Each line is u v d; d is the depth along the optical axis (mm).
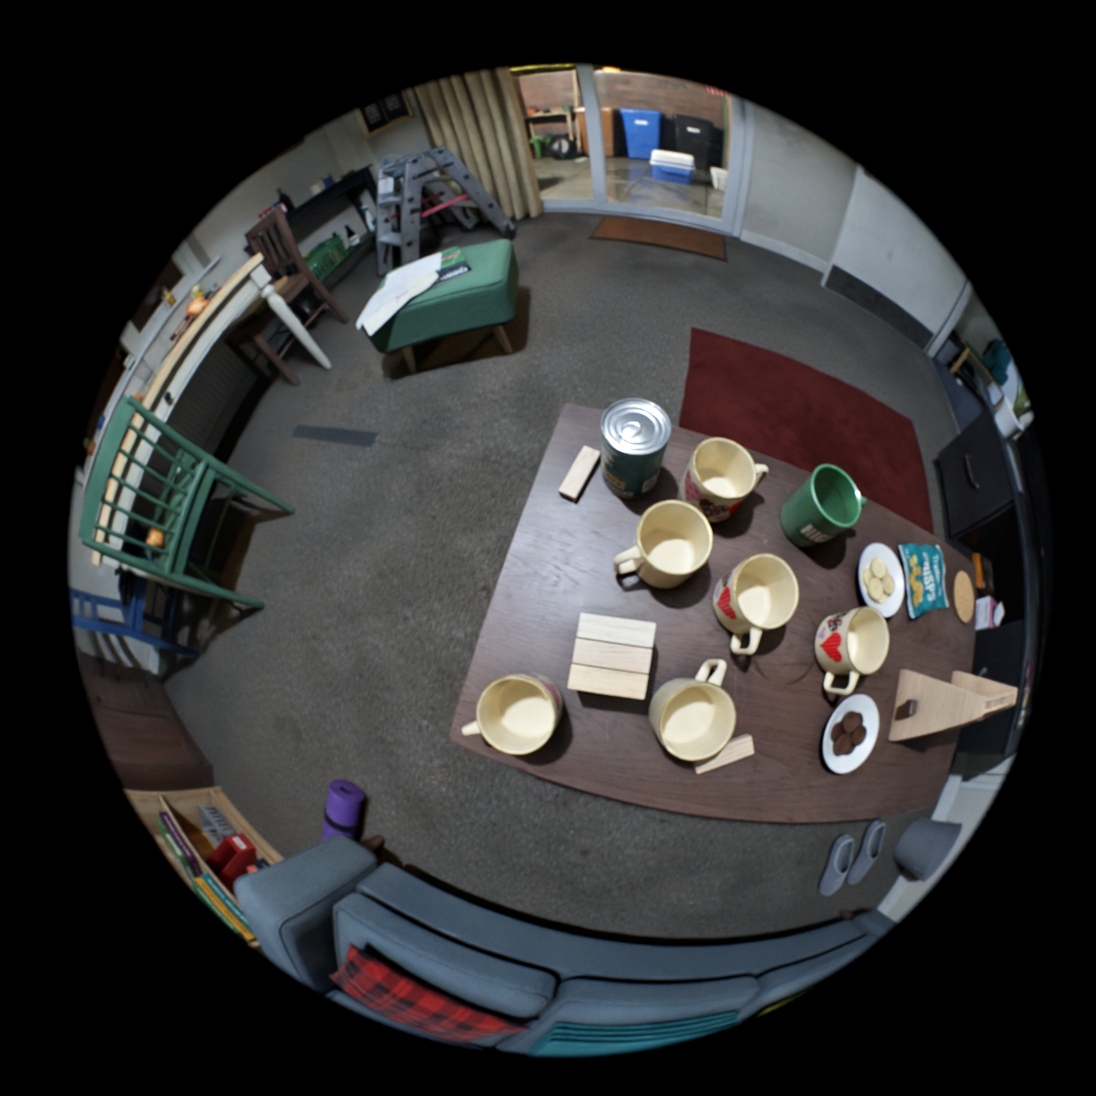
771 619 363
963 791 357
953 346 770
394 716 835
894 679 339
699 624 403
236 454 1236
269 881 277
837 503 370
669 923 585
